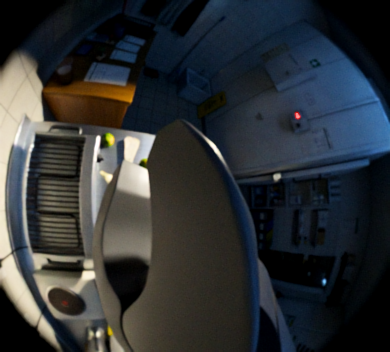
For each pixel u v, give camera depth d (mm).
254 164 1229
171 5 520
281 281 1918
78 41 231
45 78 174
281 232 2145
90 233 266
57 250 204
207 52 1295
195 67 1602
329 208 1373
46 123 237
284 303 1340
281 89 891
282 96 914
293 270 2192
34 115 200
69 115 404
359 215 814
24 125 152
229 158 1518
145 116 1422
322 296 868
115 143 421
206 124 1918
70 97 302
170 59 1409
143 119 1403
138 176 79
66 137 256
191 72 1616
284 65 709
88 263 286
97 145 315
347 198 1082
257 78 1126
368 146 293
